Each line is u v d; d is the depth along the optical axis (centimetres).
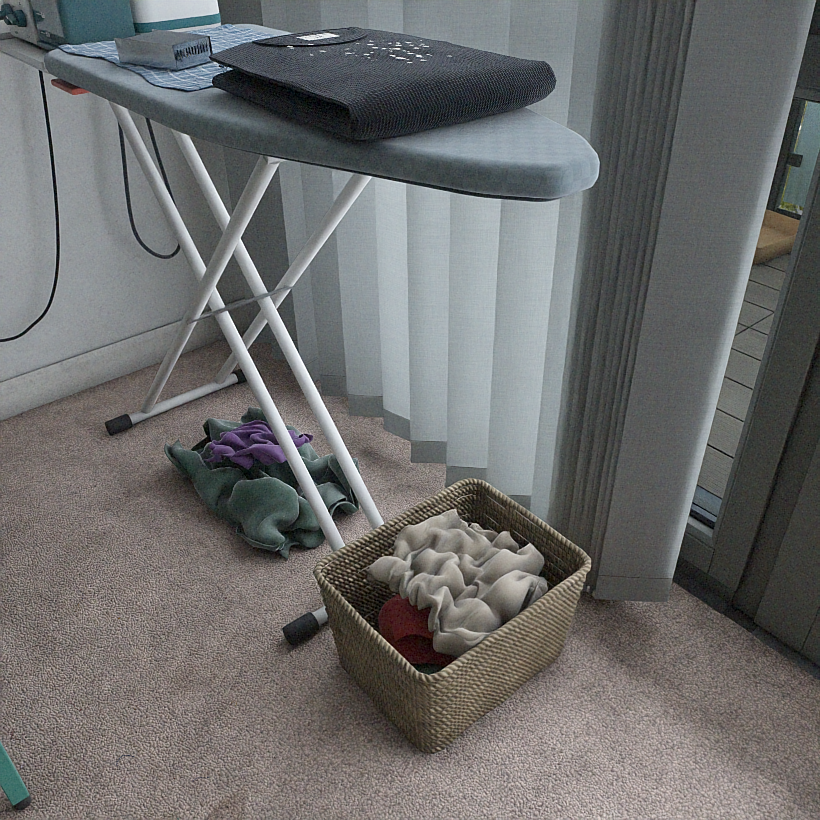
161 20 135.8
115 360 204.8
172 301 209.6
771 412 117.6
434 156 74.9
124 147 175.4
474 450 156.6
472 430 153.8
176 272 206.6
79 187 181.0
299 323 185.8
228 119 86.7
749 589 136.3
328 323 180.4
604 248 107.6
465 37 113.5
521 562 121.9
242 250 147.6
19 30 144.4
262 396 141.8
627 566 132.7
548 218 119.6
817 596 123.5
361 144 78.5
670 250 100.3
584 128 103.7
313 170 160.1
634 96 95.0
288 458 141.6
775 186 285.3
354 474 146.0
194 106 91.2
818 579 122.1
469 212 128.5
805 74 95.7
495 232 130.1
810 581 123.5
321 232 131.2
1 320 182.6
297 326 185.7
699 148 92.7
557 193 72.7
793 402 114.1
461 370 146.3
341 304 168.6
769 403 117.3
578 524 134.7
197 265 142.7
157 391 174.3
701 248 99.7
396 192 144.9
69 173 178.2
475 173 73.3
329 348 184.3
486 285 135.7
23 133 168.3
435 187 77.7
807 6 83.3
